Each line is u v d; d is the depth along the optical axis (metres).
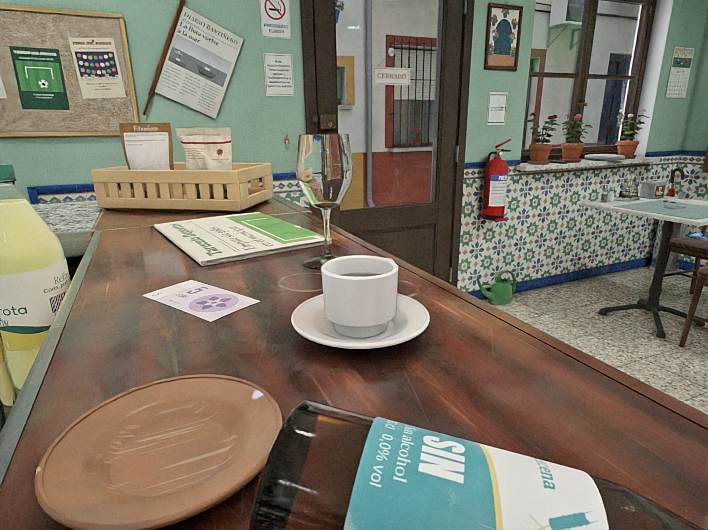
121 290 0.507
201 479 0.225
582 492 0.142
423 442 0.155
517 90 2.916
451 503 0.137
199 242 0.681
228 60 2.160
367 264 0.405
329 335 0.373
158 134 0.968
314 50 2.322
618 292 3.378
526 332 0.390
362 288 0.349
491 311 0.435
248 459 0.225
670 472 0.234
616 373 0.325
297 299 0.473
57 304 0.651
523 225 3.258
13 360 0.641
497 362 0.343
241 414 0.266
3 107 1.863
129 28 1.975
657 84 3.439
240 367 0.341
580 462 0.241
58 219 0.911
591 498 0.140
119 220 0.893
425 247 2.953
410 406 0.291
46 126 1.938
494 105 2.871
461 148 2.840
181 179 0.942
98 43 1.935
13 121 1.888
